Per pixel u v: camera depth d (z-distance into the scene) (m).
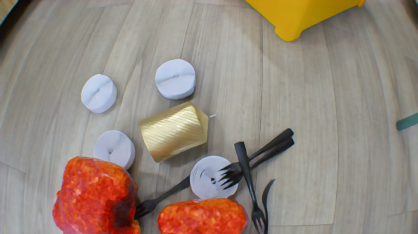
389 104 0.416
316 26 0.474
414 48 0.489
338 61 0.444
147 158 0.375
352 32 0.478
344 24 0.485
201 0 0.489
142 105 0.404
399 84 0.436
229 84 0.418
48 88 0.416
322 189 0.361
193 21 0.466
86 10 0.490
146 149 0.380
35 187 0.347
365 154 0.380
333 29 0.475
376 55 0.459
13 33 0.489
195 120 0.327
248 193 0.360
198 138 0.334
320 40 0.460
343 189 0.360
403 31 0.510
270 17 0.450
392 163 0.373
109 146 0.356
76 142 0.380
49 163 0.365
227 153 0.380
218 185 0.345
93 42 0.452
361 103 0.414
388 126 0.399
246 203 0.355
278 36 0.457
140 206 0.338
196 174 0.338
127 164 0.353
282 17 0.405
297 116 0.401
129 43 0.448
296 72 0.430
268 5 0.426
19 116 0.395
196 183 0.334
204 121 0.342
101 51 0.443
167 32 0.456
